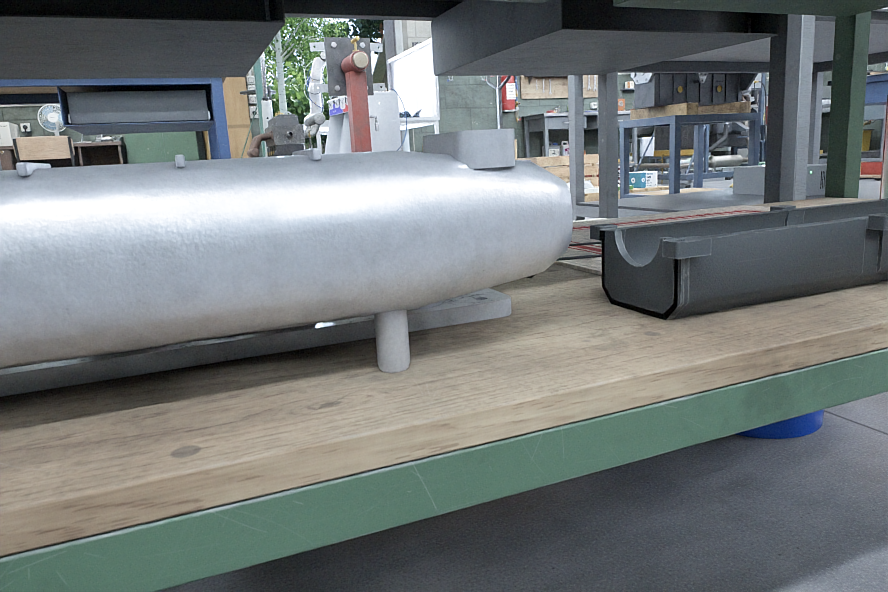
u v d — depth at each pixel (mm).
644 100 3530
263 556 266
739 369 353
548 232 363
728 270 420
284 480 264
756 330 391
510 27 1245
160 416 306
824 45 2775
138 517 244
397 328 346
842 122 1172
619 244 463
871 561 727
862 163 4426
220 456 260
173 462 256
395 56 6894
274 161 313
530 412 305
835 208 562
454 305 447
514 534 818
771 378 364
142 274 278
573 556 767
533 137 7610
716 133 5894
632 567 741
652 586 707
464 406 298
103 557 242
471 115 7266
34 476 251
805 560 735
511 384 323
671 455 1003
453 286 345
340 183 310
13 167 5178
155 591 252
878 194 2550
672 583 710
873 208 584
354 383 337
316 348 404
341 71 2662
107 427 296
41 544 233
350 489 276
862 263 469
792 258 440
